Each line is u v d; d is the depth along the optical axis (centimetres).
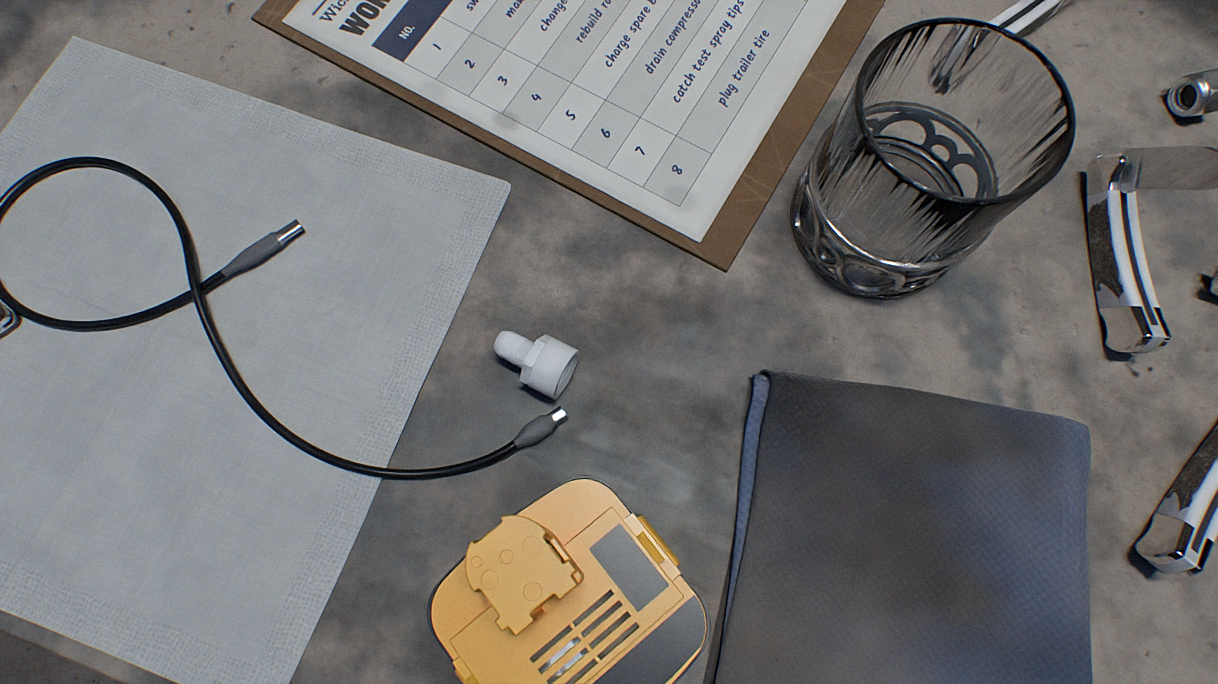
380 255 37.0
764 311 36.4
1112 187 36.1
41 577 32.5
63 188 38.1
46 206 37.8
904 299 36.6
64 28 41.2
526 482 33.9
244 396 34.3
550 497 28.1
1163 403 35.0
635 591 26.2
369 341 35.6
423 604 32.3
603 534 26.8
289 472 33.8
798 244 37.2
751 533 32.5
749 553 32.2
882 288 35.4
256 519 33.2
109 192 38.0
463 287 36.5
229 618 32.0
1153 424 34.7
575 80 39.8
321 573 32.6
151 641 31.7
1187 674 31.5
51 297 36.3
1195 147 31.6
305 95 40.0
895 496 33.2
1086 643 31.4
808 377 34.4
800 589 32.0
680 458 34.2
